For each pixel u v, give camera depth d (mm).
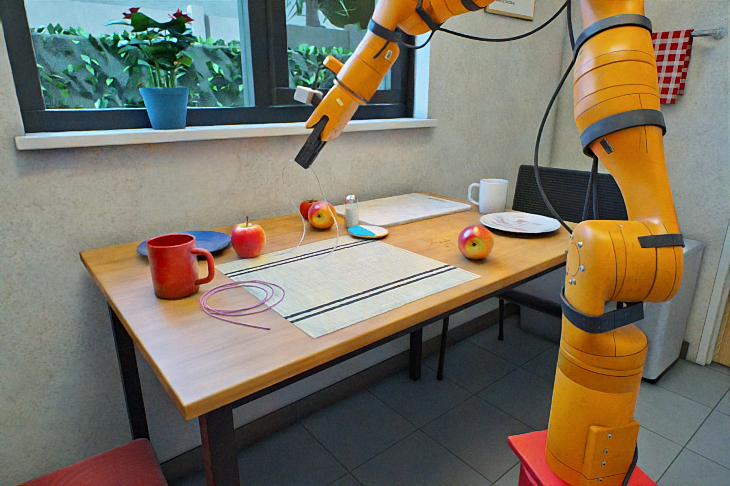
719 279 1821
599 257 483
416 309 744
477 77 1791
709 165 1776
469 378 1842
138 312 736
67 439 1137
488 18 1753
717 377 1843
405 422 1593
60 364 1088
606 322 496
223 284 839
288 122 1437
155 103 1090
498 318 2289
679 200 1877
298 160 914
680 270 476
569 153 2196
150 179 1121
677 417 1613
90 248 1072
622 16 557
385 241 1098
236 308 749
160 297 783
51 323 1057
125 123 1152
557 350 2044
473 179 1921
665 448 1471
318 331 672
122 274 896
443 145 1757
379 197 1610
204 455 612
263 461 1423
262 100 1366
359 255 997
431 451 1462
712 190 1784
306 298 784
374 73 826
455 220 1284
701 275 1866
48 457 1119
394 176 1632
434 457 1437
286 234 1157
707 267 1845
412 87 1695
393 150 1601
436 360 1969
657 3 1809
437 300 776
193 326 690
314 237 1131
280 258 980
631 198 537
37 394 1072
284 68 1360
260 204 1324
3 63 901
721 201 1768
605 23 565
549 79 2106
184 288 784
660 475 1366
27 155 958
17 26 981
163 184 1142
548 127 2193
